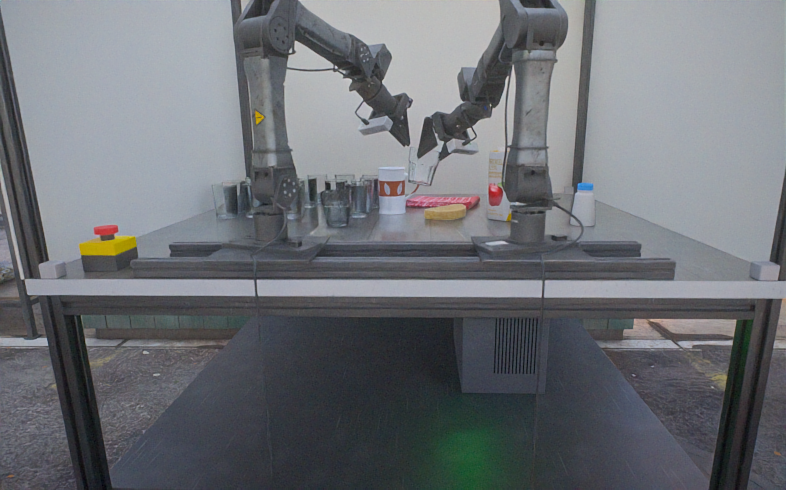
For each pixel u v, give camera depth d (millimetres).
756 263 784
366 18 1756
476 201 1608
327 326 1816
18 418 1652
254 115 841
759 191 860
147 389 1828
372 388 1374
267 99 822
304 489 989
